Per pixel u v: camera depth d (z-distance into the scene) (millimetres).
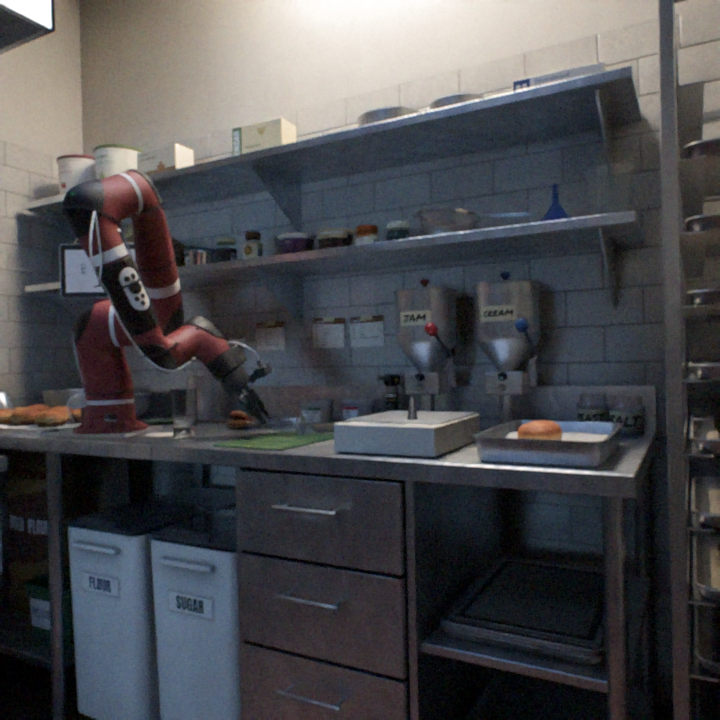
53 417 1943
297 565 1370
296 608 1373
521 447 1167
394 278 2034
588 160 1743
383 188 2050
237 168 2005
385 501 1265
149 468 2581
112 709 1742
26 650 1924
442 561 1392
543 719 1455
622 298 1705
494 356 1677
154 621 1727
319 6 2160
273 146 2023
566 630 1237
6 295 2440
